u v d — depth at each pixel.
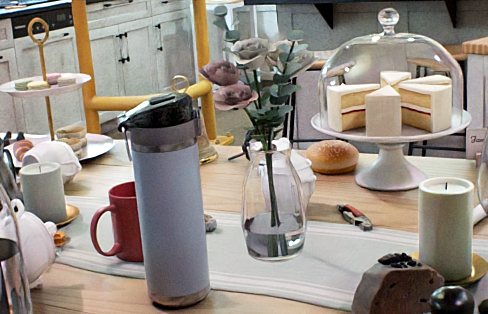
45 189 1.205
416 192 1.272
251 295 0.942
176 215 0.880
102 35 4.903
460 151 3.714
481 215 1.114
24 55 4.242
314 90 3.959
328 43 3.854
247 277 0.991
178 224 0.884
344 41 3.814
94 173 1.516
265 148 0.995
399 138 1.180
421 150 3.800
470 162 1.413
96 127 4.283
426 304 0.858
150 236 0.894
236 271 1.013
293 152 1.198
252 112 1.005
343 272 0.986
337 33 3.818
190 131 0.873
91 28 4.791
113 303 0.946
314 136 4.032
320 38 3.865
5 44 4.084
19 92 1.533
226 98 0.893
